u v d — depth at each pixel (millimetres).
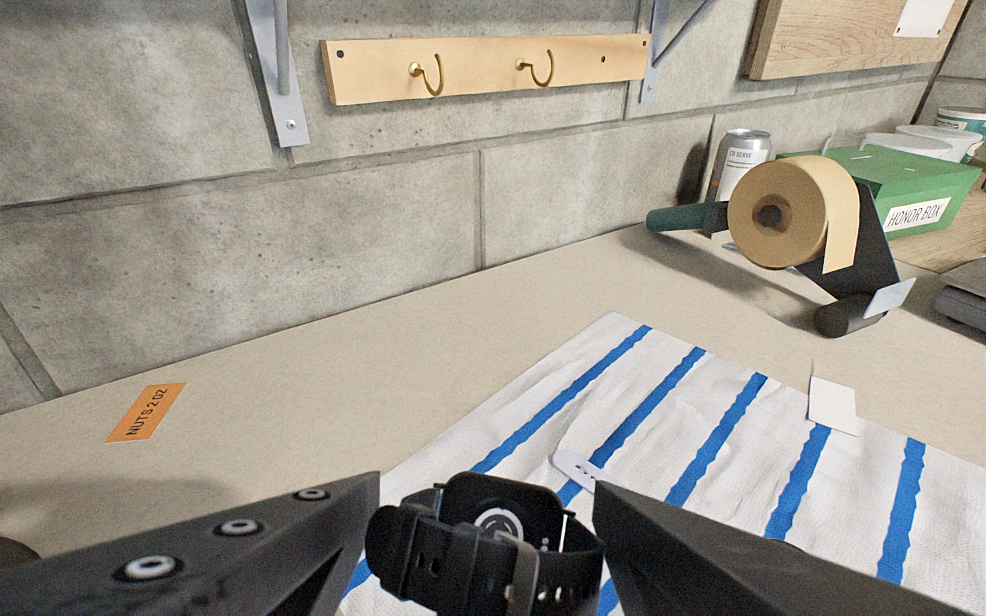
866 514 274
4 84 280
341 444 320
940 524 269
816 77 777
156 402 353
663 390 366
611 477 293
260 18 329
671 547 66
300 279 437
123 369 387
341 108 390
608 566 90
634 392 364
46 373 360
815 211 413
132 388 368
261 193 385
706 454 312
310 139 388
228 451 315
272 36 338
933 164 625
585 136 554
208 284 394
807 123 825
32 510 277
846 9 665
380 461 308
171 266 373
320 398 359
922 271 541
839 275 456
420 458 309
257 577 55
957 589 238
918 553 254
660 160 648
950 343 421
